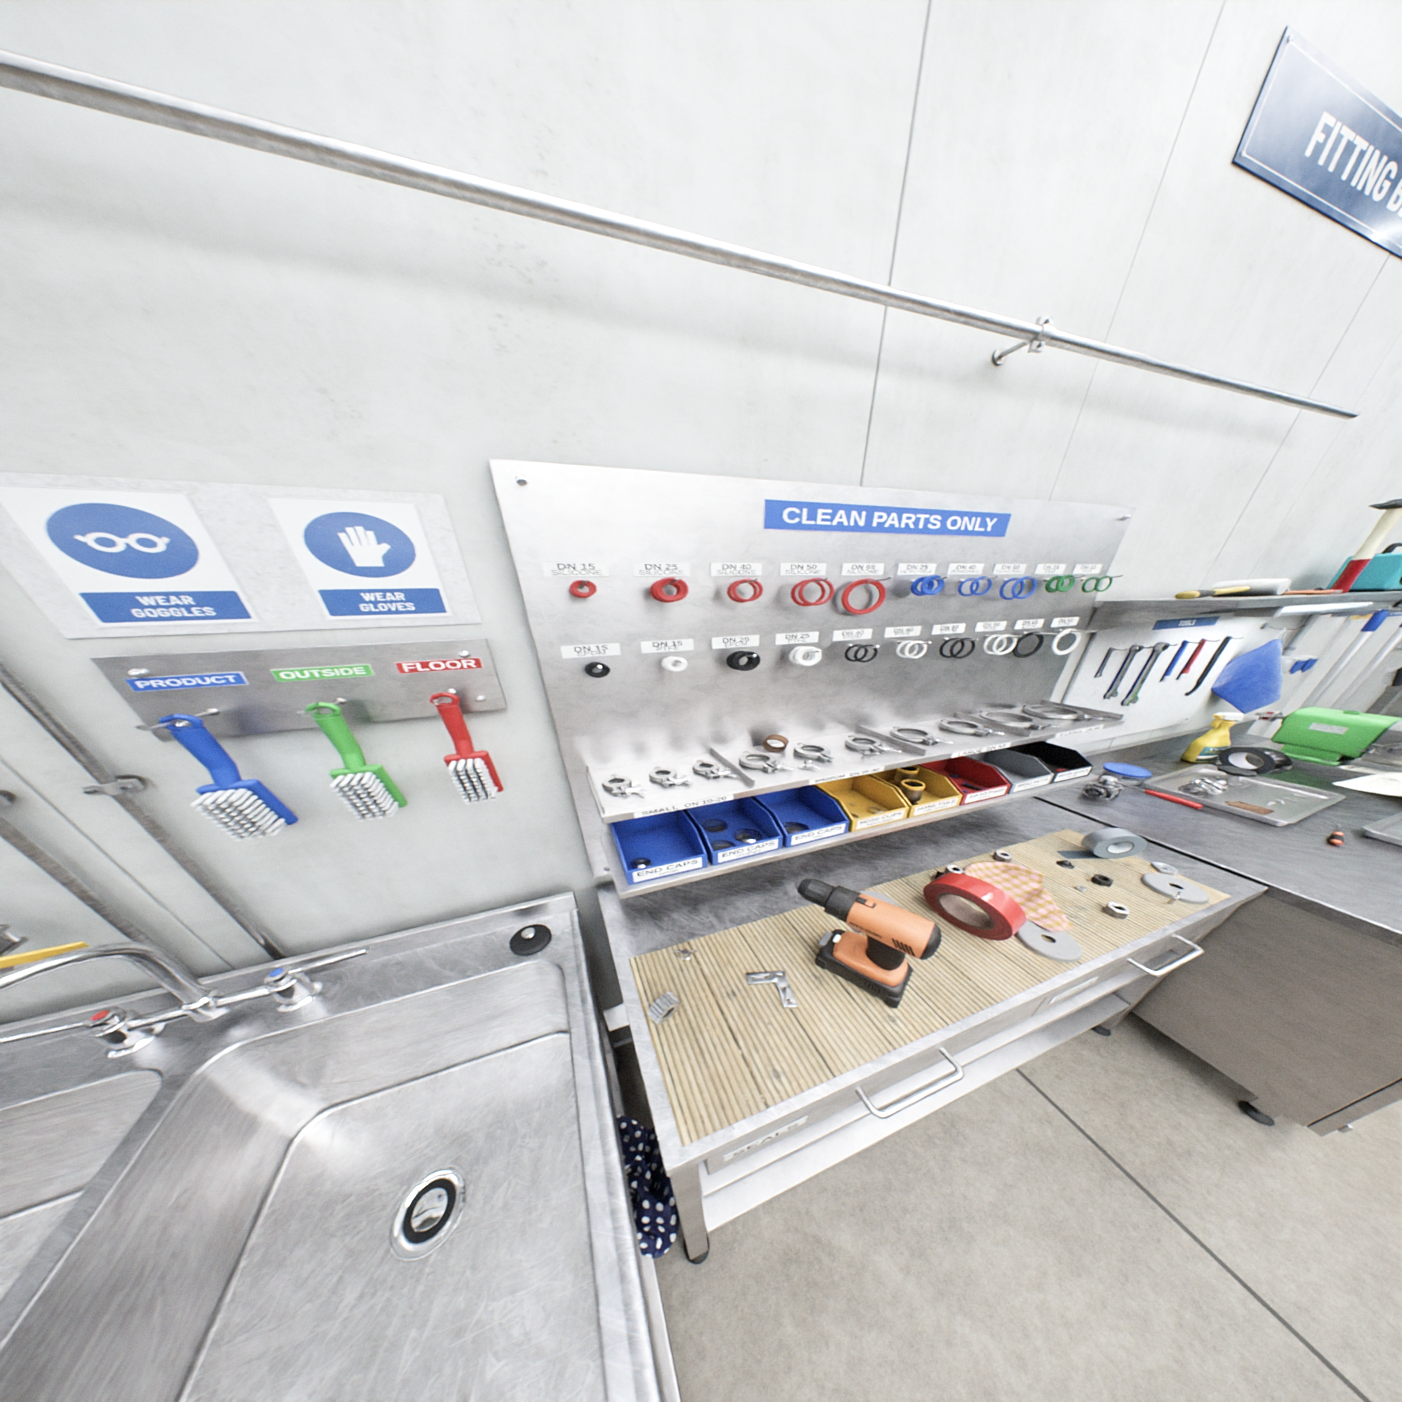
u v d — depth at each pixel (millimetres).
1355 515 1149
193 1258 457
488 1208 538
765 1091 476
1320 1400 592
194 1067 518
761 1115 455
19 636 419
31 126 301
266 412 403
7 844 498
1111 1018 1052
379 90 340
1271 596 908
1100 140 525
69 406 364
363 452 438
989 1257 727
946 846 932
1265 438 883
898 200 486
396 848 669
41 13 284
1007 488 728
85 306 343
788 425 562
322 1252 504
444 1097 661
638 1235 653
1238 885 787
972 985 598
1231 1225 756
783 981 609
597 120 385
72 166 313
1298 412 879
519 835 736
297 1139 612
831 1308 679
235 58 314
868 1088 532
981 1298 685
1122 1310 670
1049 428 698
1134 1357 629
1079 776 953
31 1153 516
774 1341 650
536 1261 493
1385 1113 910
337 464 436
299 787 576
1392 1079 718
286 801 579
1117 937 674
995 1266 717
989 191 511
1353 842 909
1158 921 705
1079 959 634
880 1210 786
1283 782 1156
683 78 390
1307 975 779
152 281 348
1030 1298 684
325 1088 630
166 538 419
